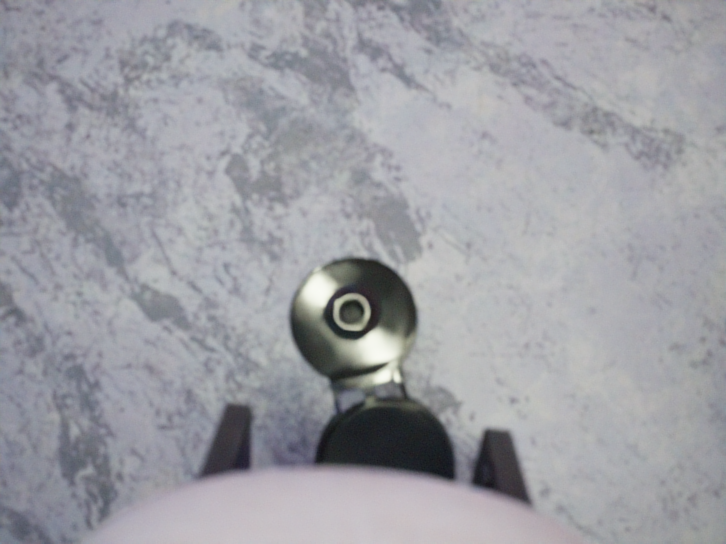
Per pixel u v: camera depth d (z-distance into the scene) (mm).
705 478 132
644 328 137
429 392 136
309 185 143
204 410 136
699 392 135
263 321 139
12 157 145
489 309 138
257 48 149
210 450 82
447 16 149
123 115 146
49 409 136
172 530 55
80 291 140
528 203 142
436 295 139
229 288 140
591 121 145
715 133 144
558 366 136
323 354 120
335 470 63
